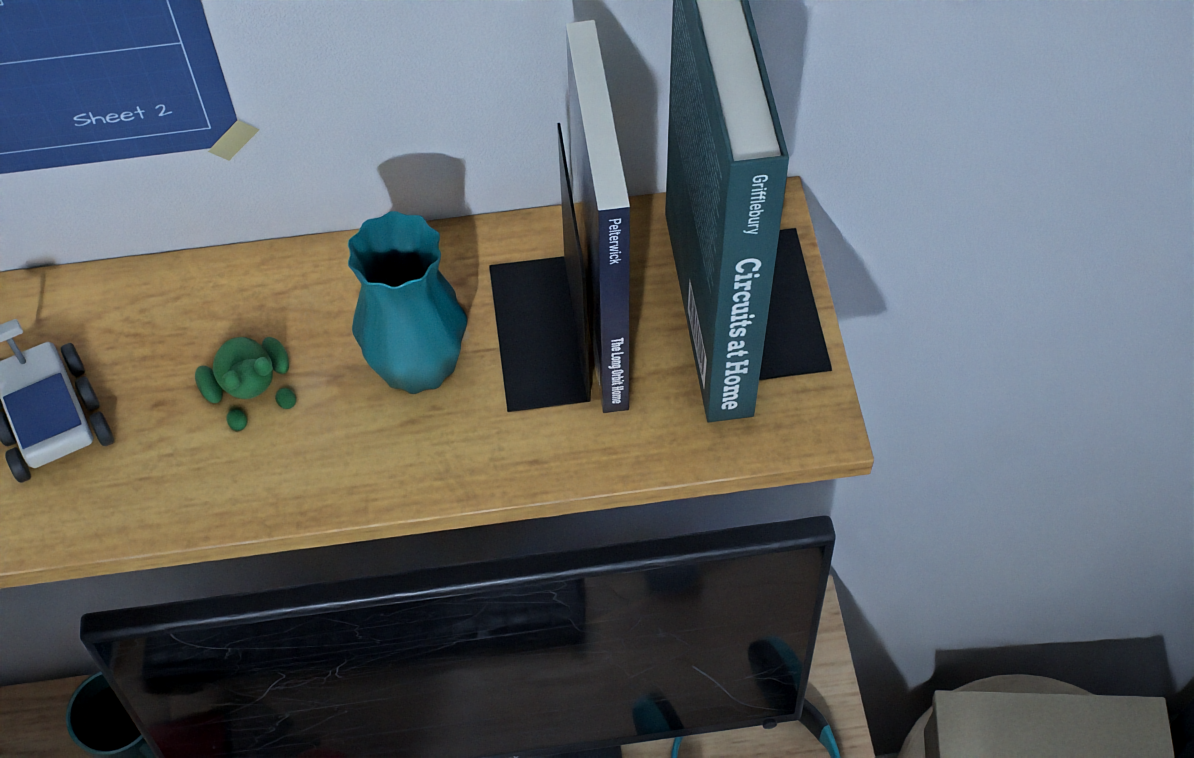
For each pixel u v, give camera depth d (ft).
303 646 3.742
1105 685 6.681
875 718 6.632
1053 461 4.798
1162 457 4.879
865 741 4.859
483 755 4.407
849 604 5.535
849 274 3.786
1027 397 4.431
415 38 2.927
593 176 2.603
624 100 3.151
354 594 3.619
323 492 3.039
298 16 2.841
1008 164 3.504
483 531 4.669
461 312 3.051
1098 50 3.221
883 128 3.338
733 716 4.425
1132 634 6.194
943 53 3.163
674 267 3.304
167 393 3.162
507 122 3.159
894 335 4.051
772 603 3.894
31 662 5.009
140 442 3.104
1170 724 6.703
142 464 3.078
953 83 3.245
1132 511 5.193
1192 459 4.921
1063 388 4.415
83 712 4.718
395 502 3.025
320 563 4.699
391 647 3.807
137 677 3.754
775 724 4.481
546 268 3.300
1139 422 4.656
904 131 3.356
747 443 3.080
